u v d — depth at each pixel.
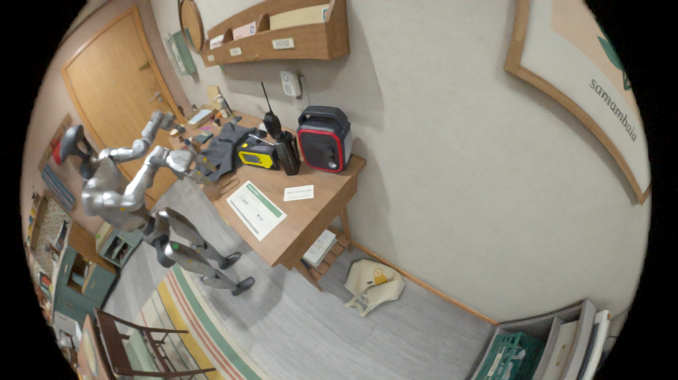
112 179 0.341
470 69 0.233
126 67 0.749
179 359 0.745
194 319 0.967
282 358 0.848
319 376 0.776
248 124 0.819
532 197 0.285
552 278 0.317
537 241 0.323
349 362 0.821
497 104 0.240
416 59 0.286
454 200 0.472
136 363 0.354
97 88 0.552
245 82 0.692
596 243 0.142
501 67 0.188
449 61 0.248
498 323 0.729
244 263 1.238
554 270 0.301
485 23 0.151
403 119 0.412
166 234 0.612
